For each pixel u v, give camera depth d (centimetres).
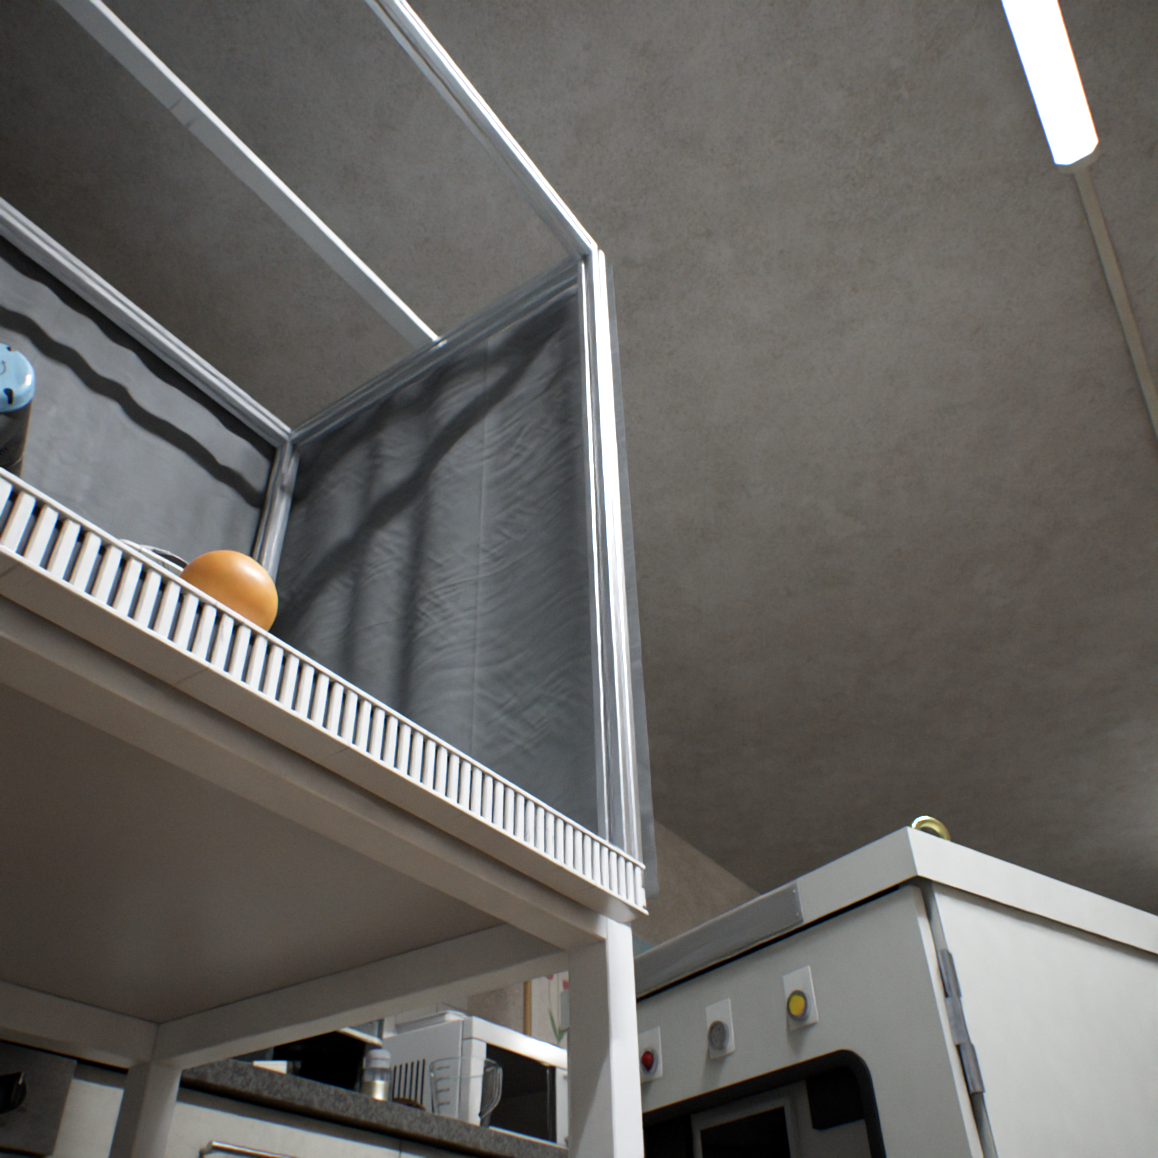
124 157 191.9
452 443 153.8
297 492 176.3
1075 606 306.5
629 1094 82.0
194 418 166.7
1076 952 111.8
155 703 58.2
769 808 405.2
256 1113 145.1
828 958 107.6
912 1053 95.7
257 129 188.3
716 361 232.1
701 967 121.9
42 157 191.5
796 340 228.0
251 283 213.7
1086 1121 97.7
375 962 101.8
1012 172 198.0
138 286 213.6
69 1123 123.3
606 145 192.0
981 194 201.4
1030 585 298.1
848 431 249.6
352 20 174.0
